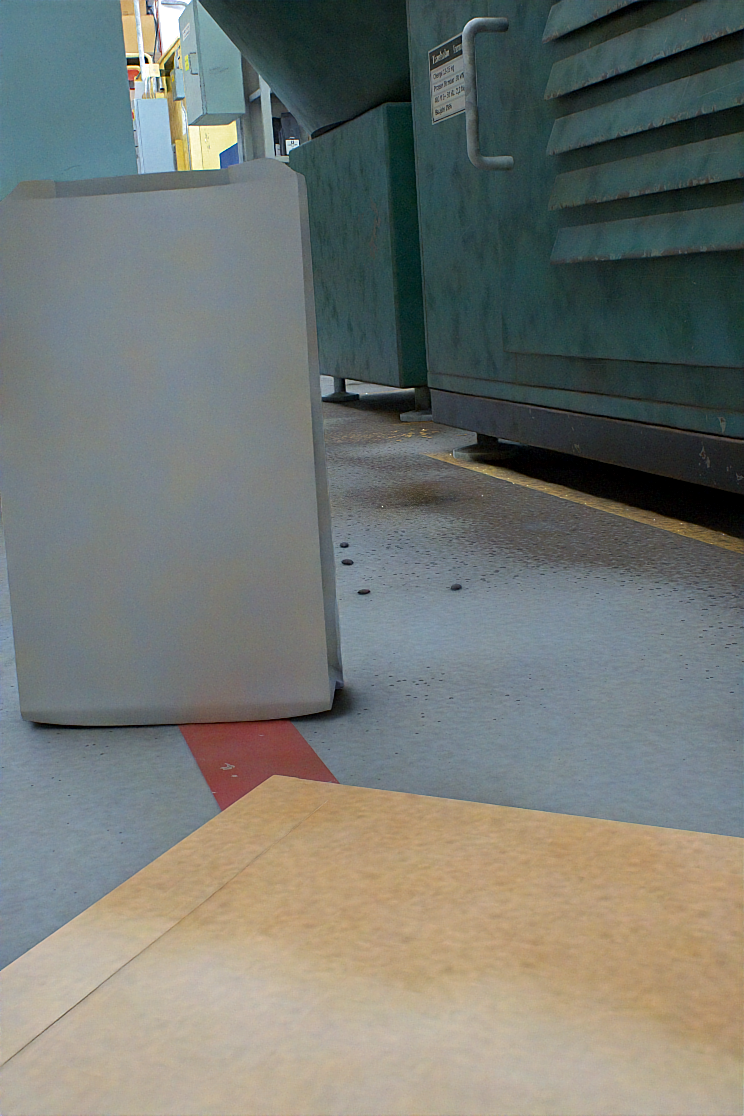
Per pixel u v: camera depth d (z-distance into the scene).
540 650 0.674
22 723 0.613
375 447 1.564
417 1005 0.347
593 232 1.020
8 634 0.783
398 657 0.679
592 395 1.082
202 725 0.590
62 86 3.918
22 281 0.579
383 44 1.717
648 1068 0.314
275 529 0.576
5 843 0.476
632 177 0.944
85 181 0.592
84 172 3.995
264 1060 0.327
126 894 0.424
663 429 0.977
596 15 0.957
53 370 0.582
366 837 0.455
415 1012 0.344
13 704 0.643
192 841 0.461
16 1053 0.337
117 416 0.582
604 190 0.982
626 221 0.972
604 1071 0.313
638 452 1.018
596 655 0.659
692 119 0.870
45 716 0.599
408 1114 0.302
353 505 1.160
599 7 0.953
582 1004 0.343
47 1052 0.337
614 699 0.590
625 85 0.949
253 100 6.468
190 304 0.577
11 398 0.582
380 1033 0.335
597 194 0.992
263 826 0.470
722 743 0.527
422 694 0.616
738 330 0.850
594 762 0.516
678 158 0.887
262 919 0.401
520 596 0.791
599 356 1.043
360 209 1.854
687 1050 0.320
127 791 0.519
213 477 0.578
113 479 0.584
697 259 0.886
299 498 0.573
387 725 0.576
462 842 0.446
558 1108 0.301
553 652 0.669
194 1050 0.334
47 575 0.590
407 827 0.461
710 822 0.453
